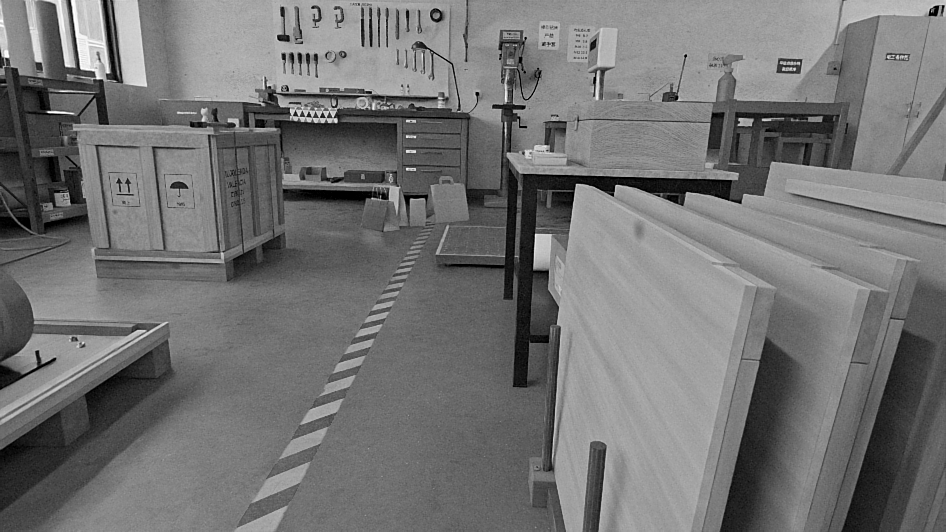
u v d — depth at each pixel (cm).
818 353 44.2
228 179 255.8
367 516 104.5
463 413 143.2
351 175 555.2
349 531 100.5
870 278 54.2
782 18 540.2
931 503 57.1
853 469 56.3
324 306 224.3
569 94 560.4
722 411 42.9
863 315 40.9
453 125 501.1
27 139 333.4
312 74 557.5
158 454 121.9
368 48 550.8
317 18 544.7
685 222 74.9
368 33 547.4
